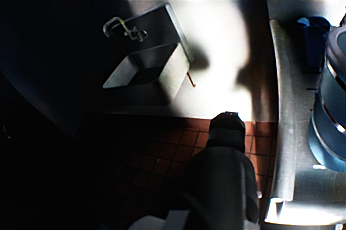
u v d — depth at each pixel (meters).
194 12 0.655
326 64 0.146
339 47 0.118
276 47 0.406
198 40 0.777
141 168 1.472
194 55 0.865
